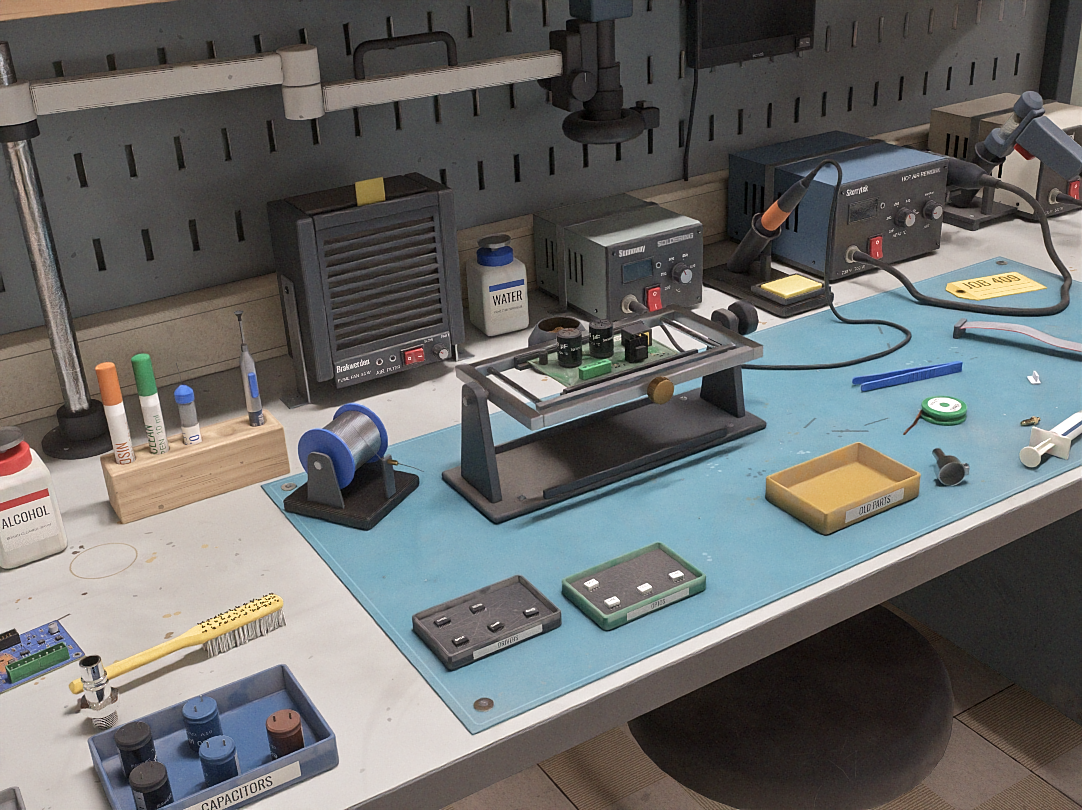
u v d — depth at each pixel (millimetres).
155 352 1303
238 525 1056
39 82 1069
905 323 1379
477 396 1020
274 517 1066
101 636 921
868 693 1184
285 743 769
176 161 1279
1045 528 1627
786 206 1400
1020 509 1026
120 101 1100
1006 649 1748
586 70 1274
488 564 979
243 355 1089
